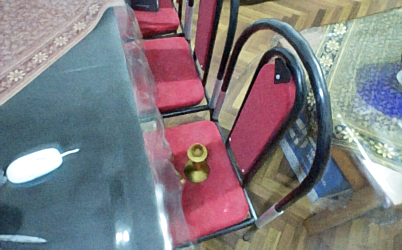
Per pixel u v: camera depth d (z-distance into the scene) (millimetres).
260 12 2089
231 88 1675
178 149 895
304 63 473
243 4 2135
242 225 821
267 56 586
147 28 1214
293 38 493
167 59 1117
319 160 485
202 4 930
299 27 2009
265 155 681
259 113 655
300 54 479
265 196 1315
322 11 2118
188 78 1066
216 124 1017
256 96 654
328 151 473
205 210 792
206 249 1180
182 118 1540
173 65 1101
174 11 1288
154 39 1253
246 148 766
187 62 1113
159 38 1257
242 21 2025
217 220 779
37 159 558
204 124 953
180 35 1277
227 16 2050
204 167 848
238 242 1201
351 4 2171
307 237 1225
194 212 788
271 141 633
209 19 884
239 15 2061
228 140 916
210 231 768
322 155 477
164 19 1251
